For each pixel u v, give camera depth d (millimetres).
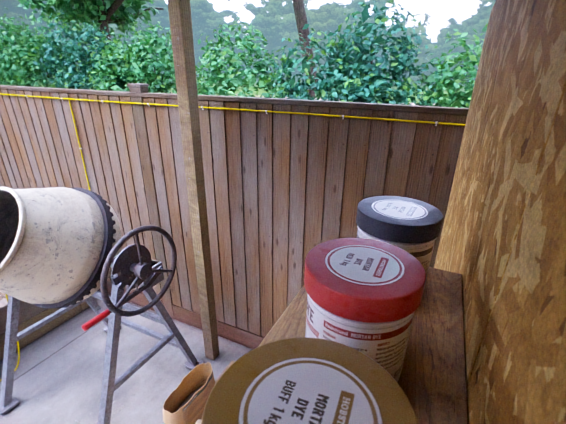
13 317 1945
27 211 1412
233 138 1916
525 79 358
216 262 2333
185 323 2751
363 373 197
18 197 1415
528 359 195
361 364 203
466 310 435
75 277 1539
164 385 2189
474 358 334
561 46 256
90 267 1580
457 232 760
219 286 2408
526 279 226
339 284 282
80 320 2748
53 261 1459
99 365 2328
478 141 697
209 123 1947
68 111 2427
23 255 1382
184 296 2625
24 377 2228
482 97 801
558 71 250
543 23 330
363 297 266
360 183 1693
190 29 1604
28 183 2994
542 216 220
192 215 1958
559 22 275
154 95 2038
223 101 1856
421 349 381
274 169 1879
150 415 1993
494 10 982
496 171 420
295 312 438
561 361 156
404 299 270
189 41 1612
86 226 1564
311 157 1758
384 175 1626
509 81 458
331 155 1708
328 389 186
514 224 285
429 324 421
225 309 2475
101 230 1628
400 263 315
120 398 2094
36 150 2767
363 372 197
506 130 407
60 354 2413
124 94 2136
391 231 407
